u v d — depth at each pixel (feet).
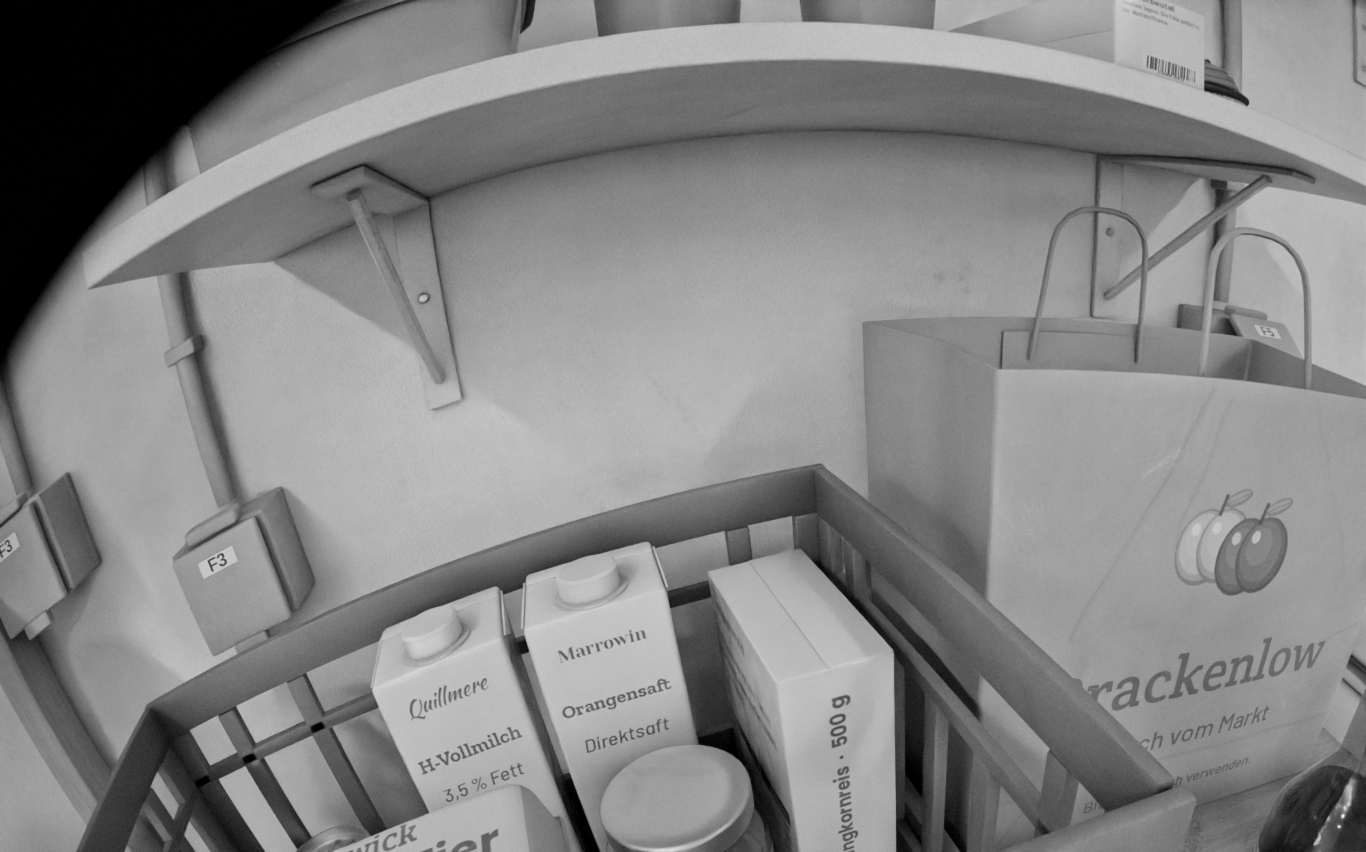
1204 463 1.091
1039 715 0.909
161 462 0.951
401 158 0.536
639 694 1.246
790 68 0.559
